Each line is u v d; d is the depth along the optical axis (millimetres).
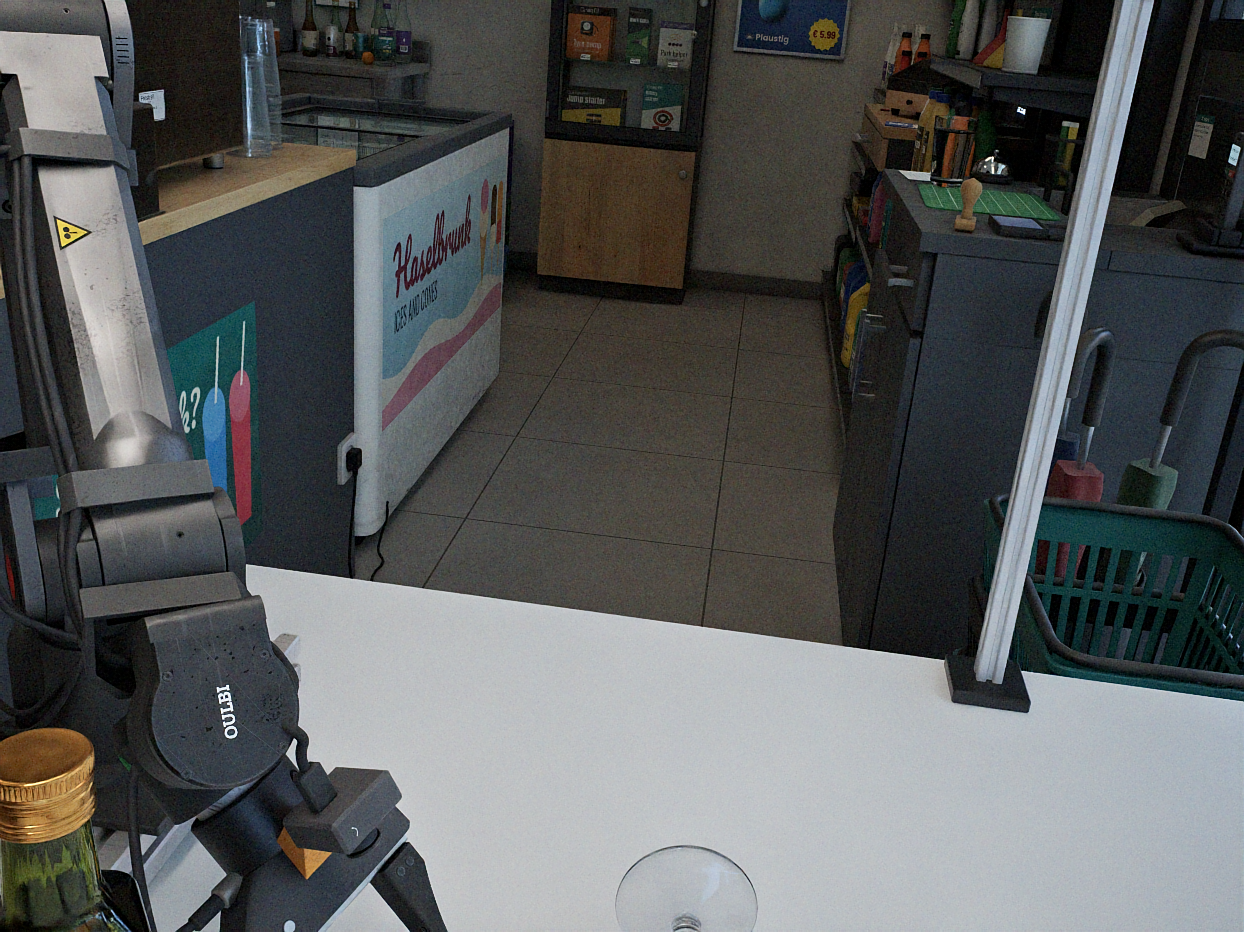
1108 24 2848
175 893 698
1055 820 826
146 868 694
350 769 527
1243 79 2077
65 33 599
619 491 3171
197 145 1813
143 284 579
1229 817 845
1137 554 1533
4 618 1336
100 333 560
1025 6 3850
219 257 1765
